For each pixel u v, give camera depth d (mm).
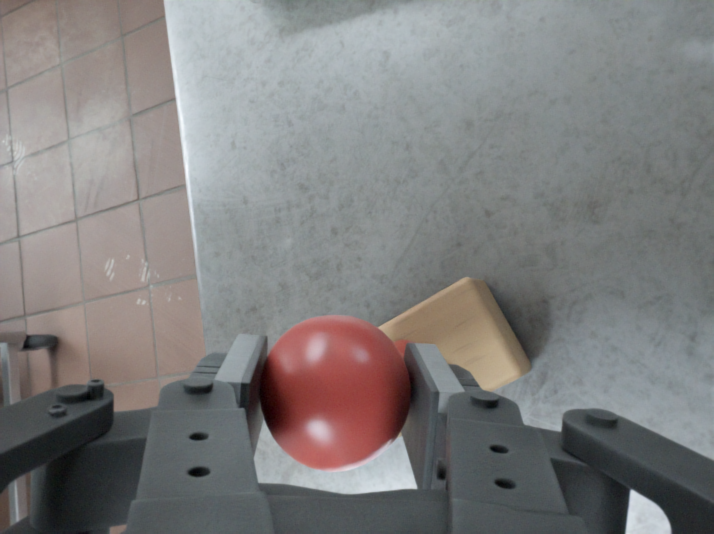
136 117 1481
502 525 57
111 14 1540
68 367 1518
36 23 1653
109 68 1530
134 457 98
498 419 102
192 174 240
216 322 230
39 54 1641
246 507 57
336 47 216
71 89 1581
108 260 1488
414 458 130
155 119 1455
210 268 233
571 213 179
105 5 1550
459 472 72
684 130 168
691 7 170
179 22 248
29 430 87
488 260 189
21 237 1625
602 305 174
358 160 210
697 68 168
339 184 212
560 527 57
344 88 214
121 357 1449
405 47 205
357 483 202
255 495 59
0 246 1655
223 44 238
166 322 1399
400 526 71
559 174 181
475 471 72
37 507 96
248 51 232
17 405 95
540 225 183
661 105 171
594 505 100
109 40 1537
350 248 209
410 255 199
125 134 1492
